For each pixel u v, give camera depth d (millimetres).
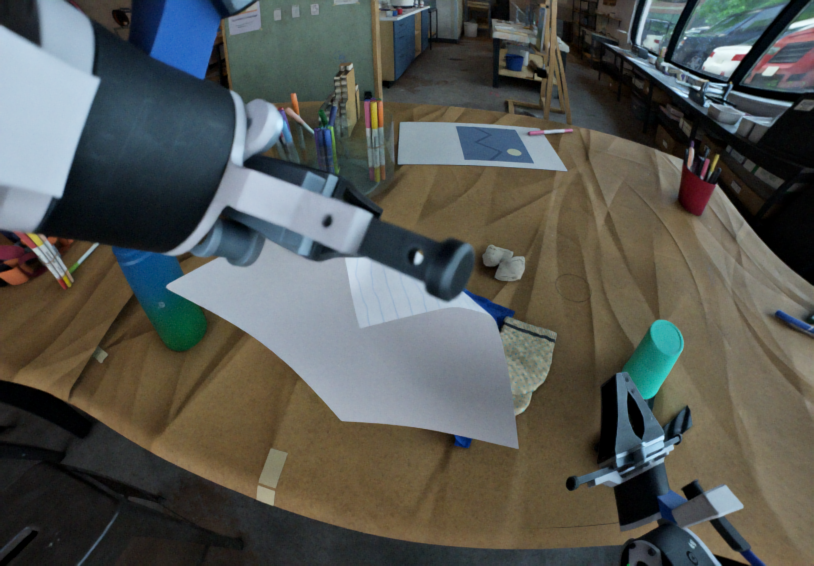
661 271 680
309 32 2799
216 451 450
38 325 586
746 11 9450
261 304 273
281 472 437
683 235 771
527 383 511
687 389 487
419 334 290
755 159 1676
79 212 65
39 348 543
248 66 3093
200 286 232
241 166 96
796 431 415
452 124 1129
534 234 753
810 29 6666
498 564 1022
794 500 357
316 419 492
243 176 90
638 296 634
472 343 266
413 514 403
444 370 310
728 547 329
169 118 74
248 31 2804
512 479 429
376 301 197
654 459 273
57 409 1119
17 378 503
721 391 471
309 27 2761
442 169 930
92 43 55
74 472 649
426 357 308
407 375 337
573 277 669
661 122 4151
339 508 408
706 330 567
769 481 369
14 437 1244
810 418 429
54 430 1269
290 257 235
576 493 404
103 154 61
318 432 479
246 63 3069
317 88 3206
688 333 567
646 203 858
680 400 476
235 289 248
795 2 2308
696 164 829
